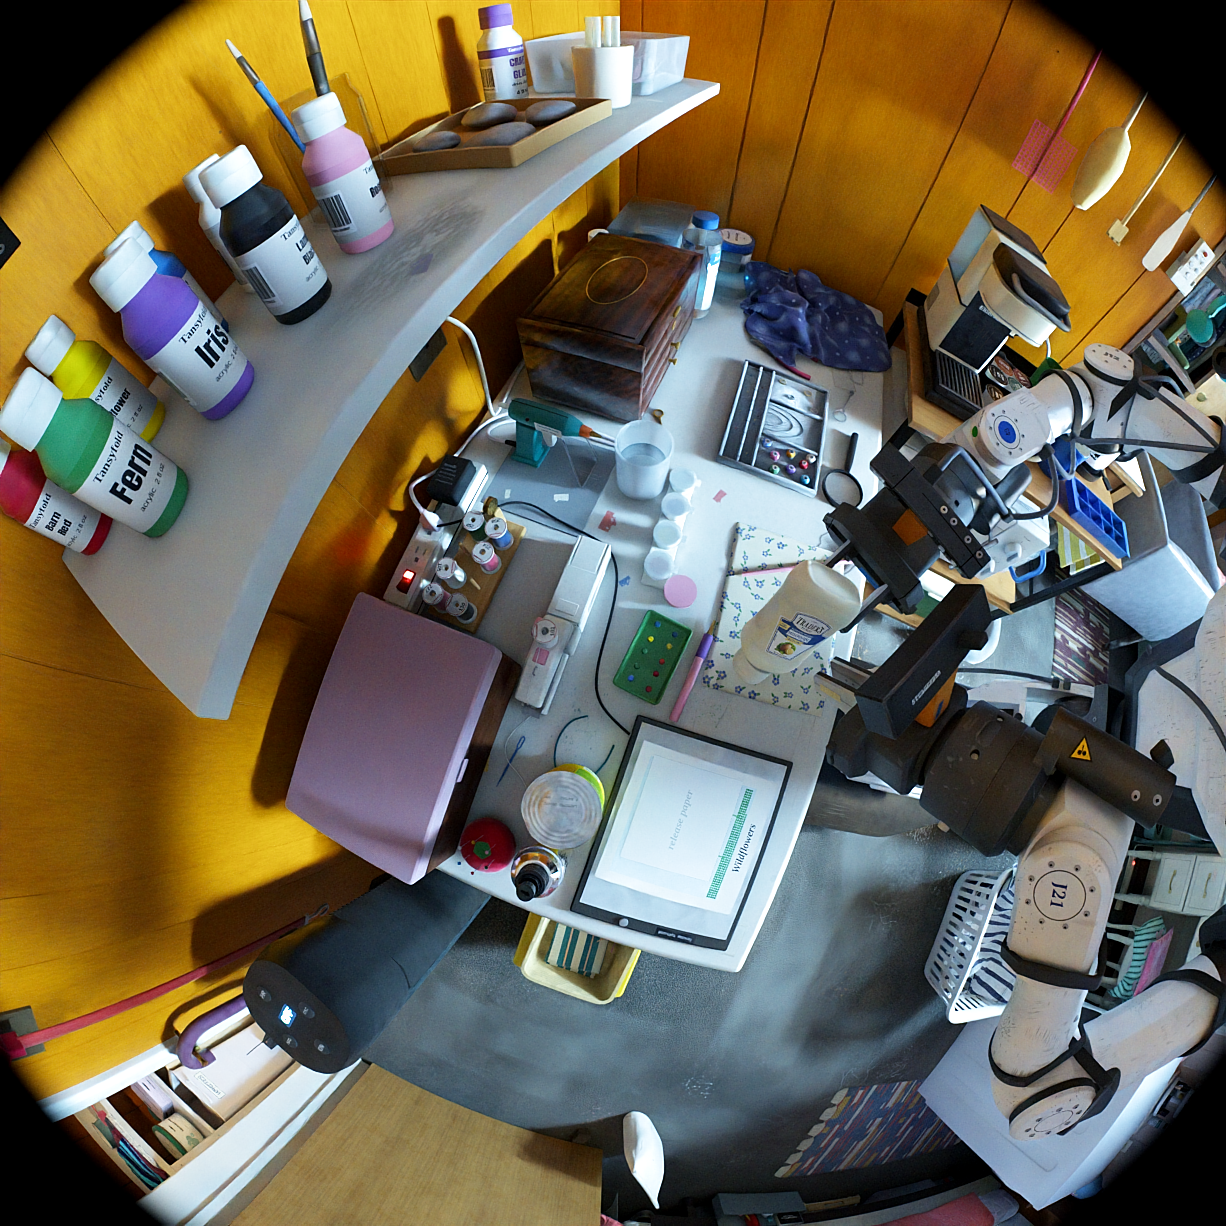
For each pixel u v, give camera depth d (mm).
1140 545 724
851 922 1071
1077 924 112
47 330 54
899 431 600
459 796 430
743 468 585
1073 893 120
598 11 238
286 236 114
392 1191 412
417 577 524
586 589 510
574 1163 743
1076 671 1239
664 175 606
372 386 151
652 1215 622
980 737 211
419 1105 810
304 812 365
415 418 487
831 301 654
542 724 513
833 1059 931
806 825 1156
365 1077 827
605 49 171
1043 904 136
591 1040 989
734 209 637
